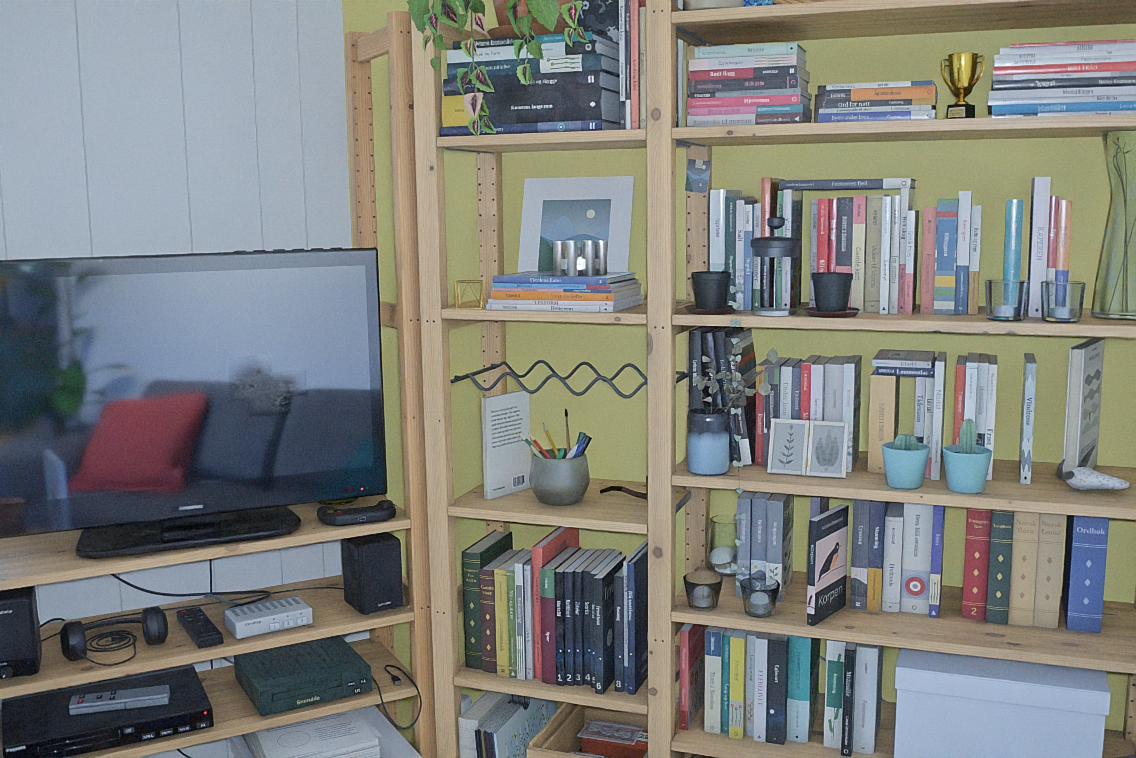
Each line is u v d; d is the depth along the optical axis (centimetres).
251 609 212.9
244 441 207.6
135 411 198.8
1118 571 203.3
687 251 217.9
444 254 209.6
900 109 178.9
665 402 196.2
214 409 204.5
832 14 178.4
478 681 218.7
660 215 191.4
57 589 222.8
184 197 227.9
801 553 224.3
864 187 191.2
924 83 177.0
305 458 212.7
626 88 191.1
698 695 217.2
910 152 205.3
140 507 201.5
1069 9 173.6
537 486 213.3
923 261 189.4
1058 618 194.8
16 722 198.2
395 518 218.9
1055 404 202.9
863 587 200.3
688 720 210.4
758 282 199.6
